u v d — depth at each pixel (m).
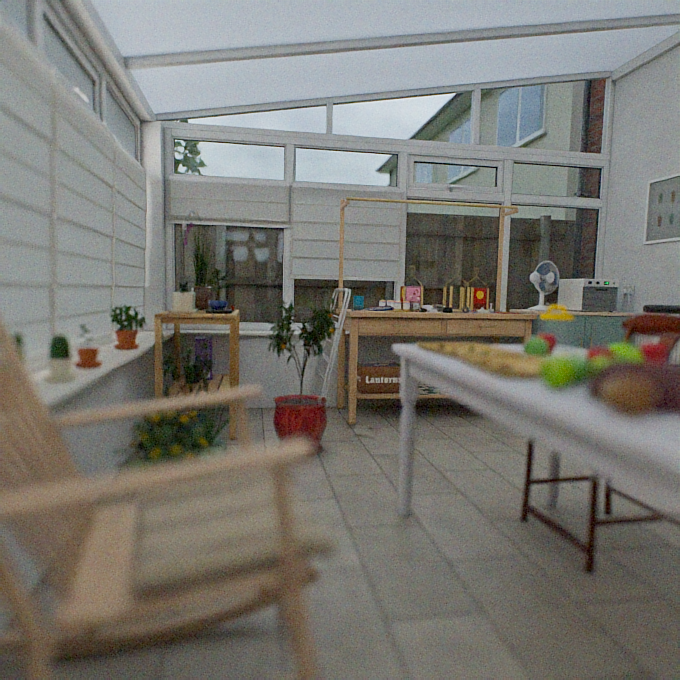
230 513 1.159
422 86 4.290
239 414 1.401
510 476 2.733
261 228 5.525
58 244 2.163
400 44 3.297
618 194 4.570
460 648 1.397
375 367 3.871
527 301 6.129
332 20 2.963
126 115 3.522
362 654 1.366
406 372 2.137
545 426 1.140
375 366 3.894
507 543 1.994
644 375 1.013
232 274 5.524
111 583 0.950
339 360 4.180
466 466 2.876
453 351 1.931
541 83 4.516
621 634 1.470
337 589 1.661
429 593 1.650
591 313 4.074
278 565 0.958
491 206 4.066
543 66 4.245
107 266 2.900
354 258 4.330
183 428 2.215
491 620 1.520
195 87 3.617
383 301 4.150
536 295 6.136
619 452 0.911
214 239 5.454
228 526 1.099
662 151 4.083
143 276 3.867
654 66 4.169
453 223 5.880
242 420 1.403
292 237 4.219
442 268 5.914
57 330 2.182
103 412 1.294
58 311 2.192
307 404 3.034
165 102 3.807
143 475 0.827
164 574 0.903
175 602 0.890
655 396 0.952
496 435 3.524
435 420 3.903
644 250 4.264
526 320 3.883
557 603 1.612
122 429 2.774
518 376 1.355
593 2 3.228
